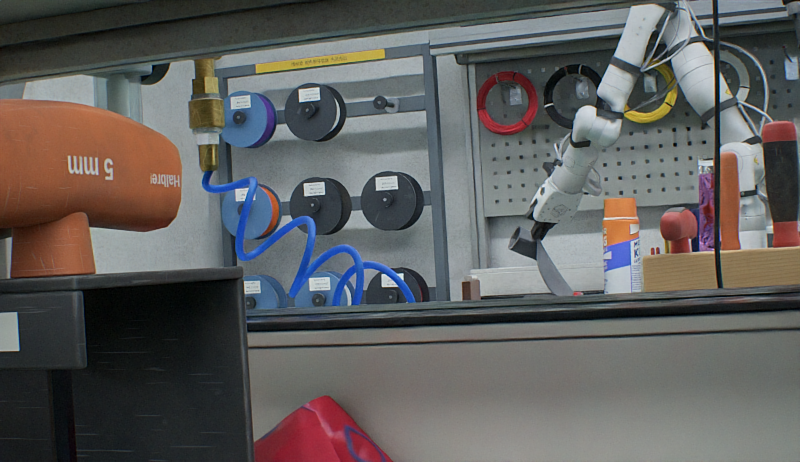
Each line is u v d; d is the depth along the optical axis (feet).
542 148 12.168
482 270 12.256
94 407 1.176
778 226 3.775
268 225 12.722
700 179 10.766
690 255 3.791
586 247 12.204
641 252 12.013
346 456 1.805
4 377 1.214
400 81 12.895
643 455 1.726
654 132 11.784
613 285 10.154
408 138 12.860
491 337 1.802
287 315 2.146
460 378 1.821
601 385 1.748
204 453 1.134
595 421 1.750
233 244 13.178
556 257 12.309
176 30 3.185
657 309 1.747
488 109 12.362
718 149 3.248
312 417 1.136
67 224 1.010
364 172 13.029
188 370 1.140
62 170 0.989
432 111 12.367
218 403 1.129
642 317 1.750
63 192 0.992
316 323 1.931
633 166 11.854
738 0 10.730
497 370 1.801
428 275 12.775
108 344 1.171
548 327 1.772
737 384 1.681
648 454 1.723
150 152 1.103
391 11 2.979
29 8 3.203
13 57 3.367
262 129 12.747
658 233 11.957
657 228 11.960
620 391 1.738
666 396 1.715
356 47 13.069
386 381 1.861
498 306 2.015
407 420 1.849
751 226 9.439
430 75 12.376
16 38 3.364
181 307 1.143
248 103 12.805
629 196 11.866
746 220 9.442
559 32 11.292
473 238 12.402
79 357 0.913
